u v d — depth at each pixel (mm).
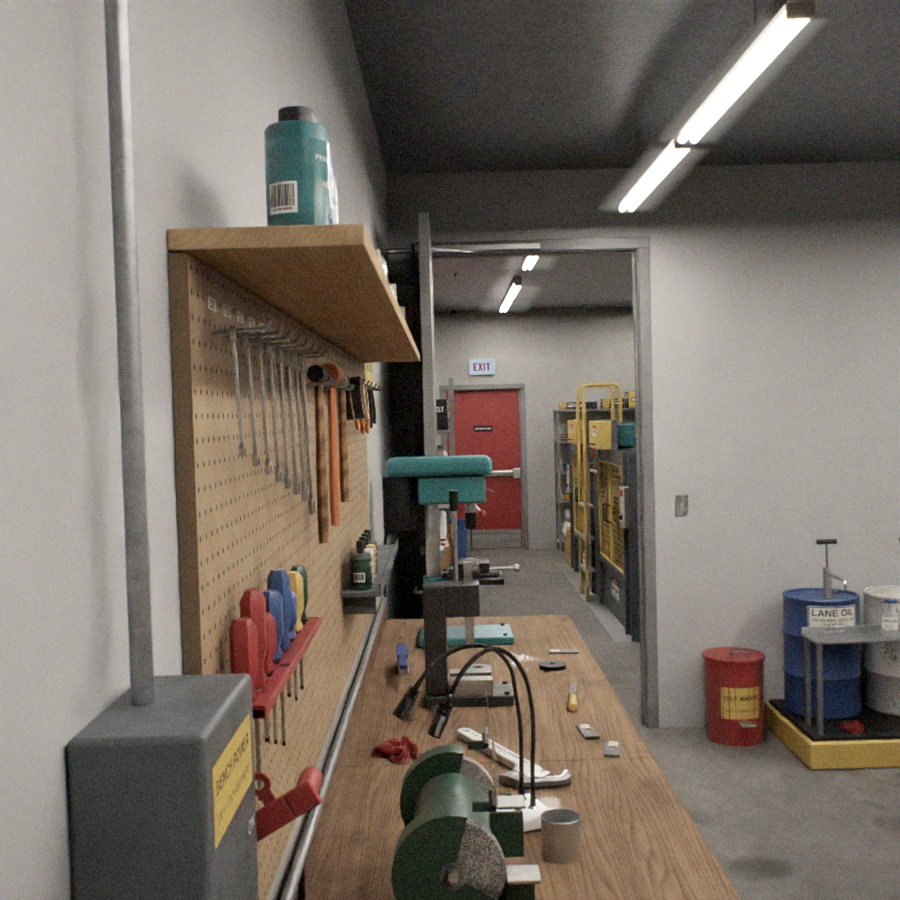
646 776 2254
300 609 1471
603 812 2059
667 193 5332
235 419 1229
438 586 2838
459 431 12668
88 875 714
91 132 804
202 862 715
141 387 791
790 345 5364
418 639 3692
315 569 1926
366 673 3041
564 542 12306
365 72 3739
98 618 790
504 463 12685
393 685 3072
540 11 3213
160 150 1003
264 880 1334
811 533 5401
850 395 5375
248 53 1490
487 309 12402
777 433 5381
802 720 5016
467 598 2836
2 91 641
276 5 1767
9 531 634
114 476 838
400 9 3167
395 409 5368
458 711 2785
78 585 750
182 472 1024
